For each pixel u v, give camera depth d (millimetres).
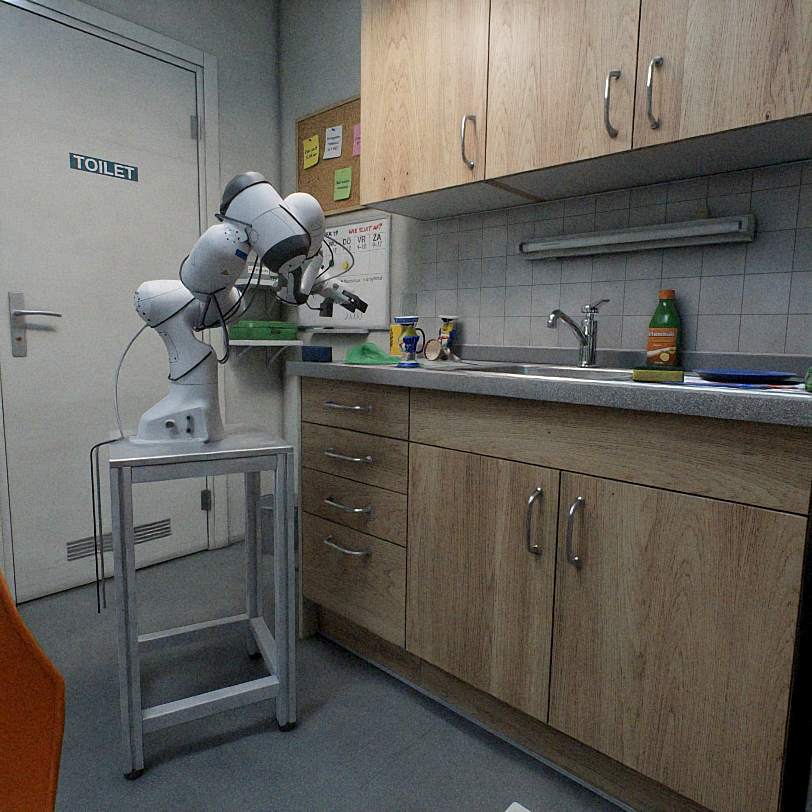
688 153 1292
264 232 1144
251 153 2556
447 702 1521
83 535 2181
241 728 1427
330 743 1380
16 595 2033
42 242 1992
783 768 956
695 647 1017
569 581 1176
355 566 1635
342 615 1692
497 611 1307
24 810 529
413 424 1439
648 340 1530
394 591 1533
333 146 2395
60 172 2013
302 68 2508
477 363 1758
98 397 2175
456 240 2003
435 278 2080
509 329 1885
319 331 2480
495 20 1482
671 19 1200
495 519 1290
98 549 2227
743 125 1127
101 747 1355
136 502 2320
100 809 1180
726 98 1143
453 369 1416
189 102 2330
